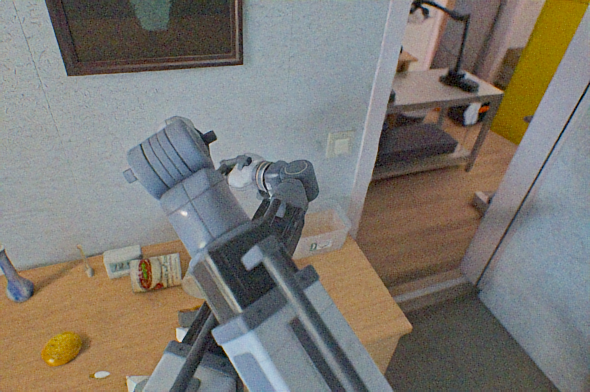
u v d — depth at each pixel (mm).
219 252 334
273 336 312
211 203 353
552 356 1709
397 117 3289
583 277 1521
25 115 803
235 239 345
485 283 2015
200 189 358
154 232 1104
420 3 2664
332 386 311
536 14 3657
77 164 904
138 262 949
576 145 1464
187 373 376
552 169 1569
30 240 981
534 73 3162
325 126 1090
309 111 1041
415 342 1855
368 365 334
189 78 875
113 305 940
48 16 715
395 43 998
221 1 795
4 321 889
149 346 864
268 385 312
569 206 1528
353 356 333
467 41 4054
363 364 333
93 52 769
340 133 1114
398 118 3277
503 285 1905
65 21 720
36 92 784
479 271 2095
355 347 337
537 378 1752
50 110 814
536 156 1669
